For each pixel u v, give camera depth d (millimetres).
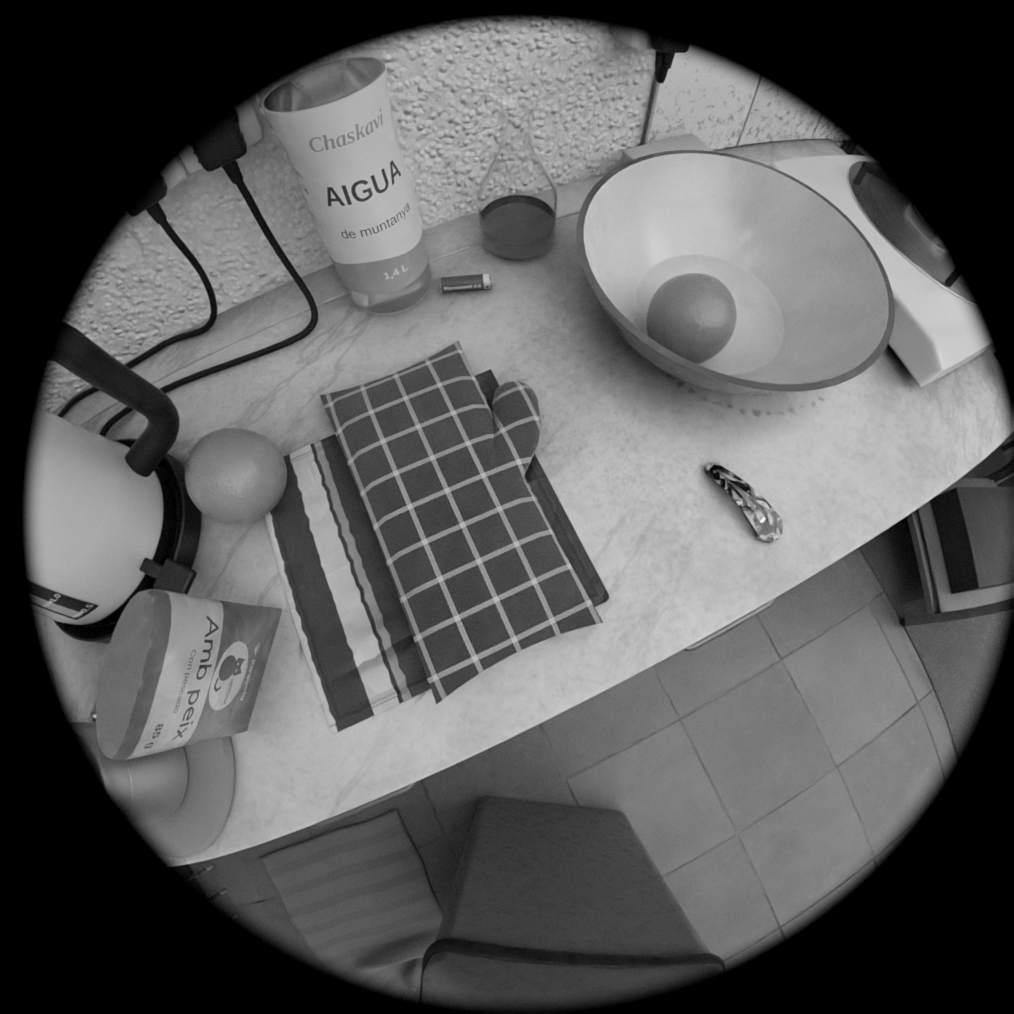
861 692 1090
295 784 290
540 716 304
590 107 387
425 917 939
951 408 376
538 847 765
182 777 273
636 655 316
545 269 420
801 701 1089
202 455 286
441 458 333
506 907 554
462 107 342
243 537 343
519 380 383
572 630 308
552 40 307
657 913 561
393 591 329
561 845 784
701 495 351
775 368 361
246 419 375
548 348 393
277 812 284
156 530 307
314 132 234
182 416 378
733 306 320
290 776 292
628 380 382
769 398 377
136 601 194
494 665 314
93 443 269
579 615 308
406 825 1014
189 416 378
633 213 380
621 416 372
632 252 391
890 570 1182
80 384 389
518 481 336
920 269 357
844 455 361
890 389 381
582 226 326
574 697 308
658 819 1014
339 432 349
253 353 389
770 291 398
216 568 336
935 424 371
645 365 387
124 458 295
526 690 309
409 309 407
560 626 307
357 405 349
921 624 1054
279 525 345
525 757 1062
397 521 319
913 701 1076
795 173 395
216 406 380
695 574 332
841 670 1109
